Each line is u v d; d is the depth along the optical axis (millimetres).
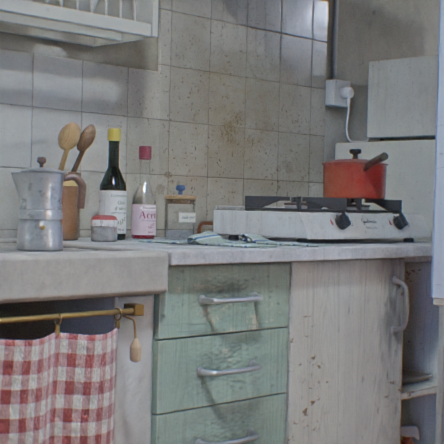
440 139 2437
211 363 2127
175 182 2804
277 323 2270
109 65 2627
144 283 1943
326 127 3279
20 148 2444
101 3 2551
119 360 1963
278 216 2524
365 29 3404
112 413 1906
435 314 2924
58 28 2358
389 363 2579
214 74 2897
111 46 2642
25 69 2446
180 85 2806
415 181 3037
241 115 2980
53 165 2513
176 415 2061
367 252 2440
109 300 1967
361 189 2763
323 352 2389
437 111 2451
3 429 1741
